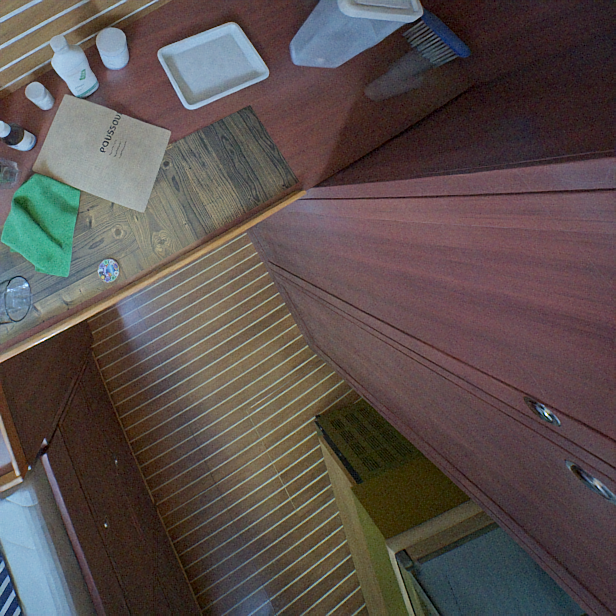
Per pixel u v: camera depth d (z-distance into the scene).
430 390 0.477
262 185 0.571
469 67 0.662
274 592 0.836
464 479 0.465
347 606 0.819
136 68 0.665
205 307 1.173
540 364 0.270
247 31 0.705
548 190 0.213
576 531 0.301
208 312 1.166
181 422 1.029
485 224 0.277
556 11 0.474
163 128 0.614
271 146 0.599
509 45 0.567
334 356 0.892
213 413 1.040
